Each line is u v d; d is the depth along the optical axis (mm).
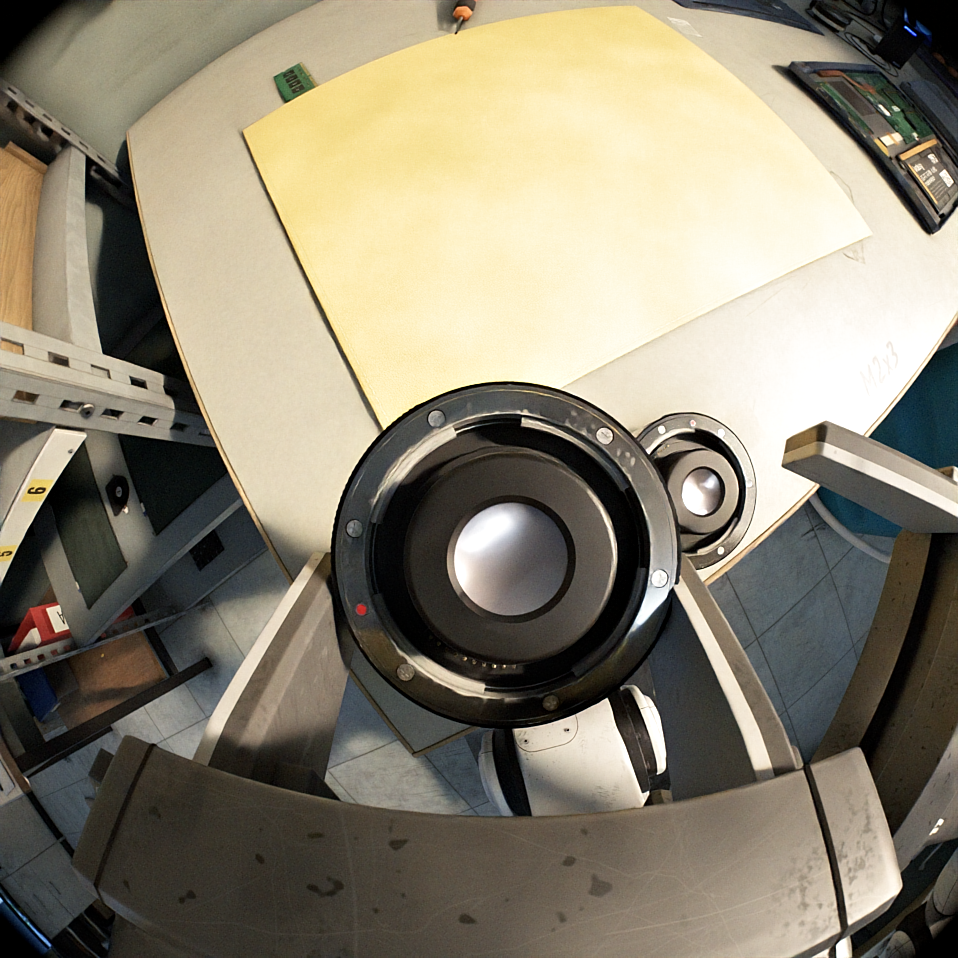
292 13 241
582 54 214
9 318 155
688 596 76
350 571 81
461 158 219
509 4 221
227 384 229
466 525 73
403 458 84
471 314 217
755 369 209
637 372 214
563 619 68
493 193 217
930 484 59
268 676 60
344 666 87
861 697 83
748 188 206
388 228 221
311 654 71
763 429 209
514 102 217
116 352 553
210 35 208
